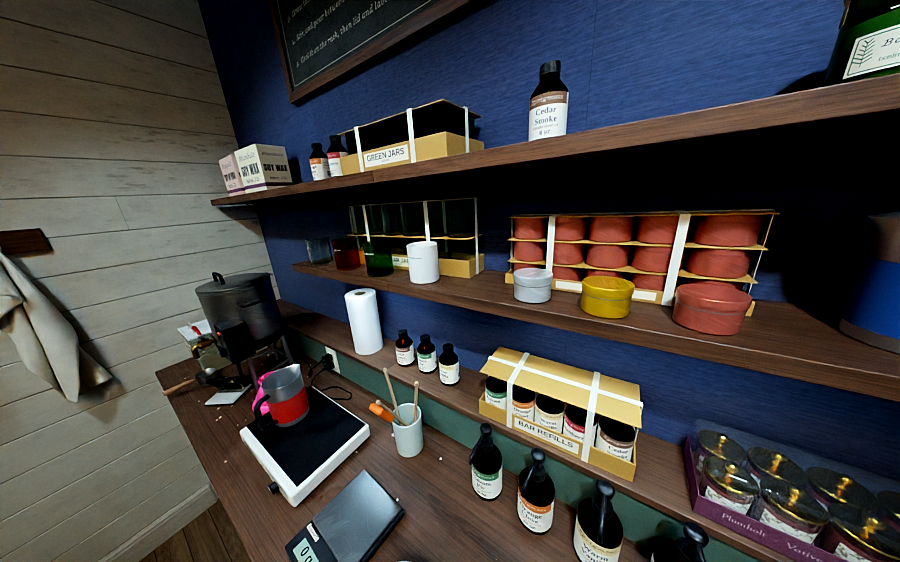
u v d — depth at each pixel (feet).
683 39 1.302
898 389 0.832
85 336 3.483
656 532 1.607
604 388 1.816
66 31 3.101
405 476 2.239
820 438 1.422
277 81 3.361
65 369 3.211
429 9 1.905
